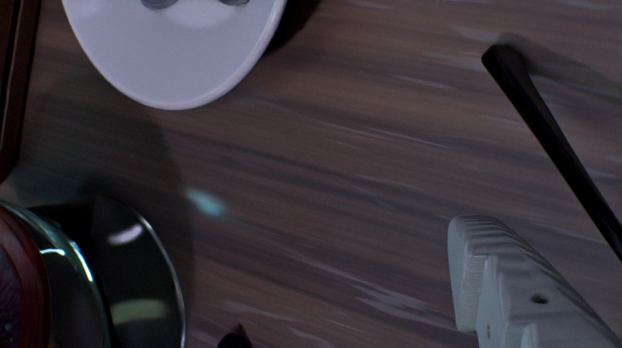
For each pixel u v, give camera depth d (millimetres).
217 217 274
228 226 272
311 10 243
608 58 197
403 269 237
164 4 260
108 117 297
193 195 279
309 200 252
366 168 240
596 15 197
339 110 242
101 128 299
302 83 248
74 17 268
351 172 243
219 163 270
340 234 248
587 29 199
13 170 333
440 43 221
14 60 311
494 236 105
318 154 248
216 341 282
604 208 171
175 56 255
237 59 234
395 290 240
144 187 291
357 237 245
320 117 246
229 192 270
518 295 97
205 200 276
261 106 258
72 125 308
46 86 314
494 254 102
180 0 259
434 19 221
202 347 286
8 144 323
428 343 236
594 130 201
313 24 243
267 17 225
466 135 221
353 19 235
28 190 329
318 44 243
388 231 238
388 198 237
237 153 265
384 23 230
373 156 238
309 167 251
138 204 294
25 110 323
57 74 309
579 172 177
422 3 223
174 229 286
